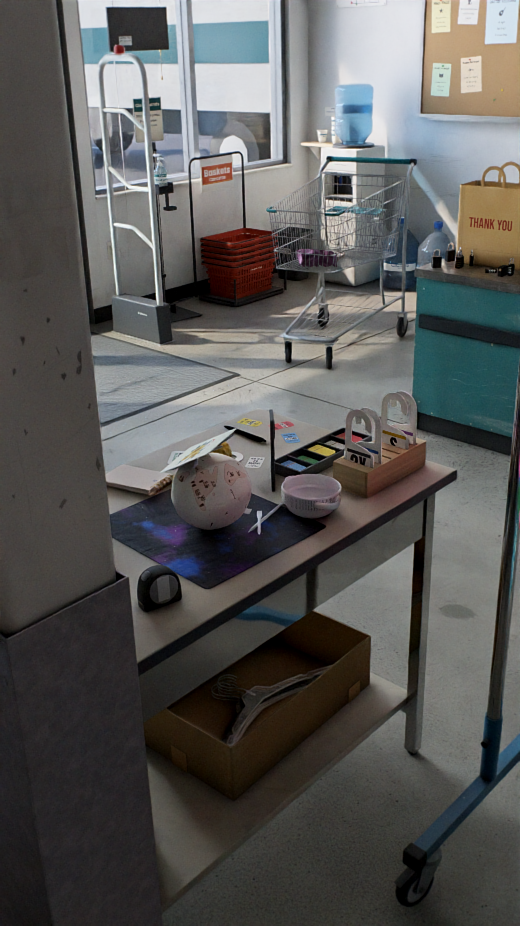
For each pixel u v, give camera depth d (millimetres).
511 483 1793
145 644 1508
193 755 2082
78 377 798
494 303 3835
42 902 950
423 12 6152
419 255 6804
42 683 854
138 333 5763
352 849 2125
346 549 1898
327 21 6700
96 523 858
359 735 2220
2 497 773
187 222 6468
